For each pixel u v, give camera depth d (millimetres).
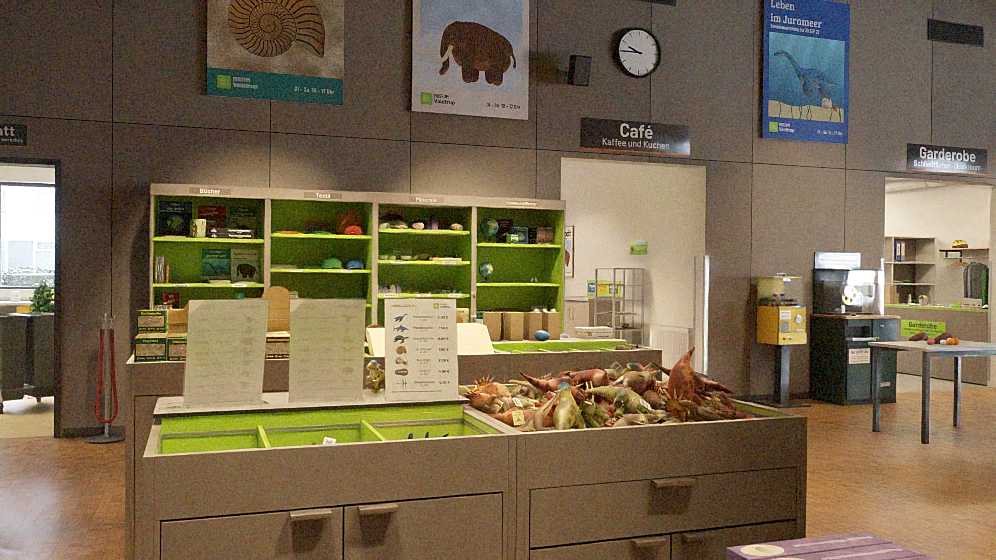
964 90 9510
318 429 2278
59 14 6386
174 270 6674
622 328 9736
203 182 6753
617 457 2167
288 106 6972
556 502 2109
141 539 3590
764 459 2323
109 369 6534
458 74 7433
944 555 3887
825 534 4187
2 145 6264
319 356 2391
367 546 1947
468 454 2029
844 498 4869
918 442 6539
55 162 6379
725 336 8460
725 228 8445
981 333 10030
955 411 7261
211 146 6770
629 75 8041
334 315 2369
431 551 2000
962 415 7839
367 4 7186
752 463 2310
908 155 9237
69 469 5399
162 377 3611
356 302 2374
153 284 6265
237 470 1847
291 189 6538
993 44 9653
